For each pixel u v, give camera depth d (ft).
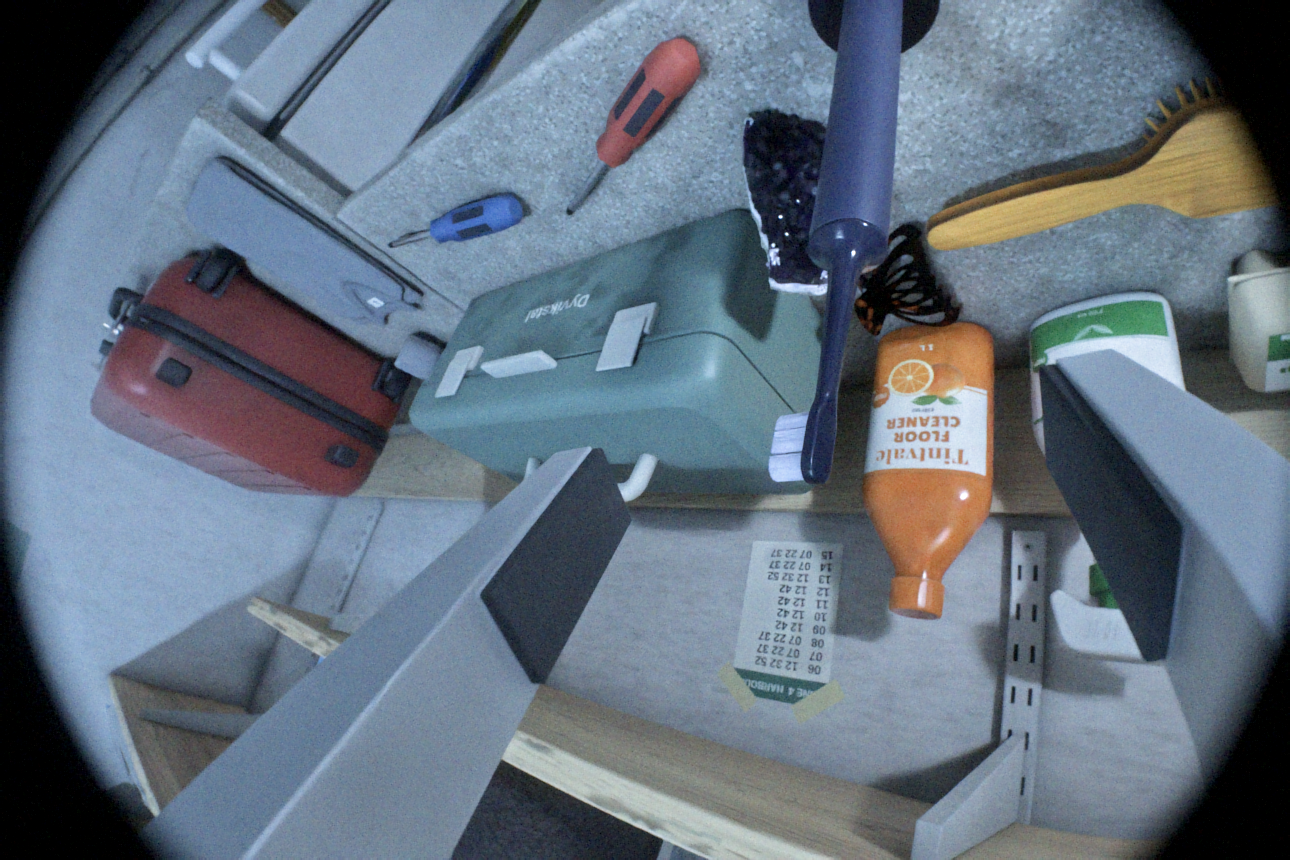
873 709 1.545
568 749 0.912
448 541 3.208
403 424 3.886
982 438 1.421
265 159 1.711
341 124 1.942
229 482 3.589
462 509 3.274
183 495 3.657
